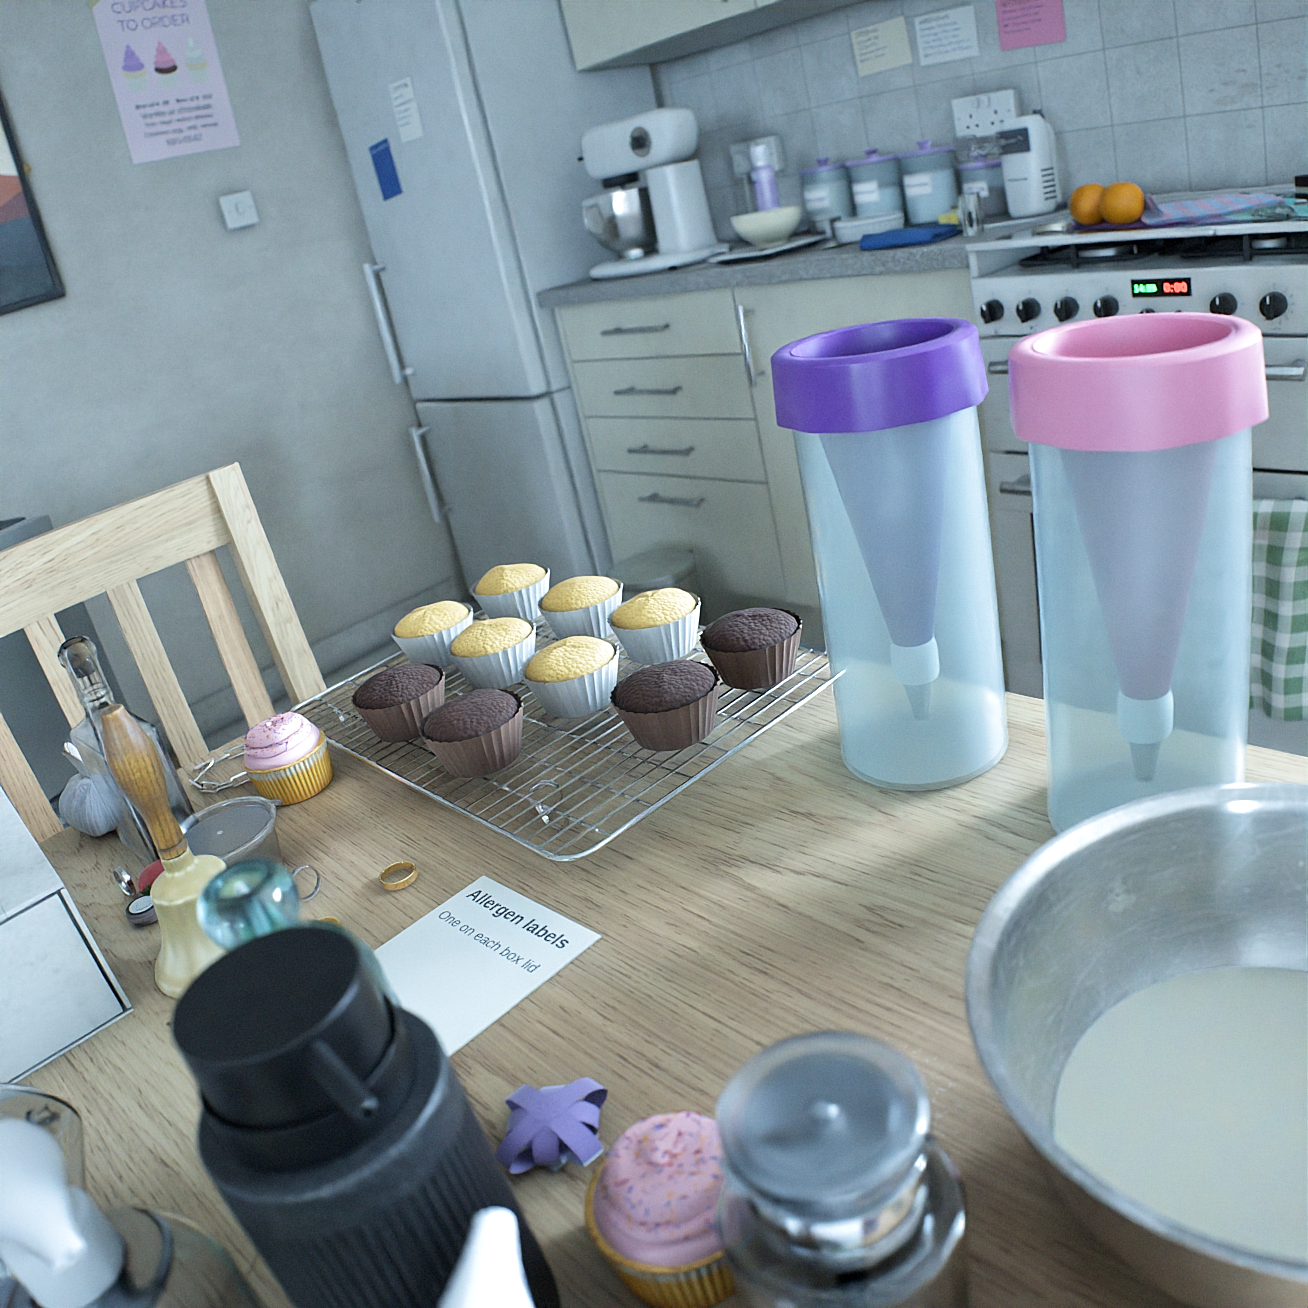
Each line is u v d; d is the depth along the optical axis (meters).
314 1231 0.241
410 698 0.714
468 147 2.333
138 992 0.547
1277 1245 0.266
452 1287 0.194
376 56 2.429
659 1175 0.319
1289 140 1.701
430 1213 0.256
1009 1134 0.363
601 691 0.705
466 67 2.272
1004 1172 0.348
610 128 2.251
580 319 2.486
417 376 2.917
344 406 2.913
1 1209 0.228
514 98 2.373
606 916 0.536
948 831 0.539
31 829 0.979
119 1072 0.487
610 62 2.424
